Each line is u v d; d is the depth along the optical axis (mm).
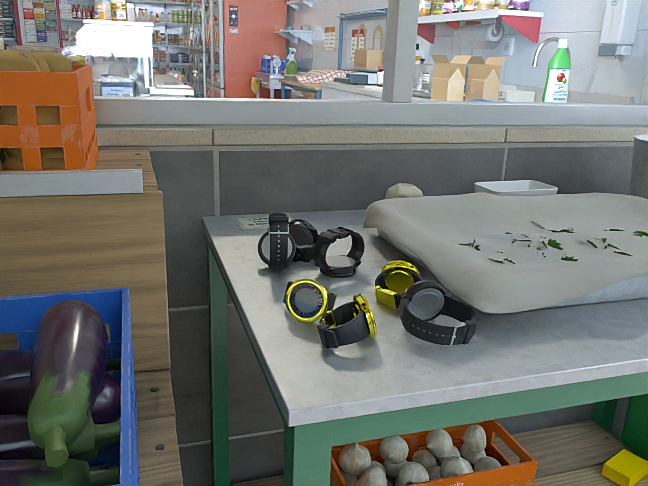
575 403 611
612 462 1314
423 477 1153
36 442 381
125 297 571
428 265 753
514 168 1270
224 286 1115
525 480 1203
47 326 470
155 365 700
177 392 1189
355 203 1182
